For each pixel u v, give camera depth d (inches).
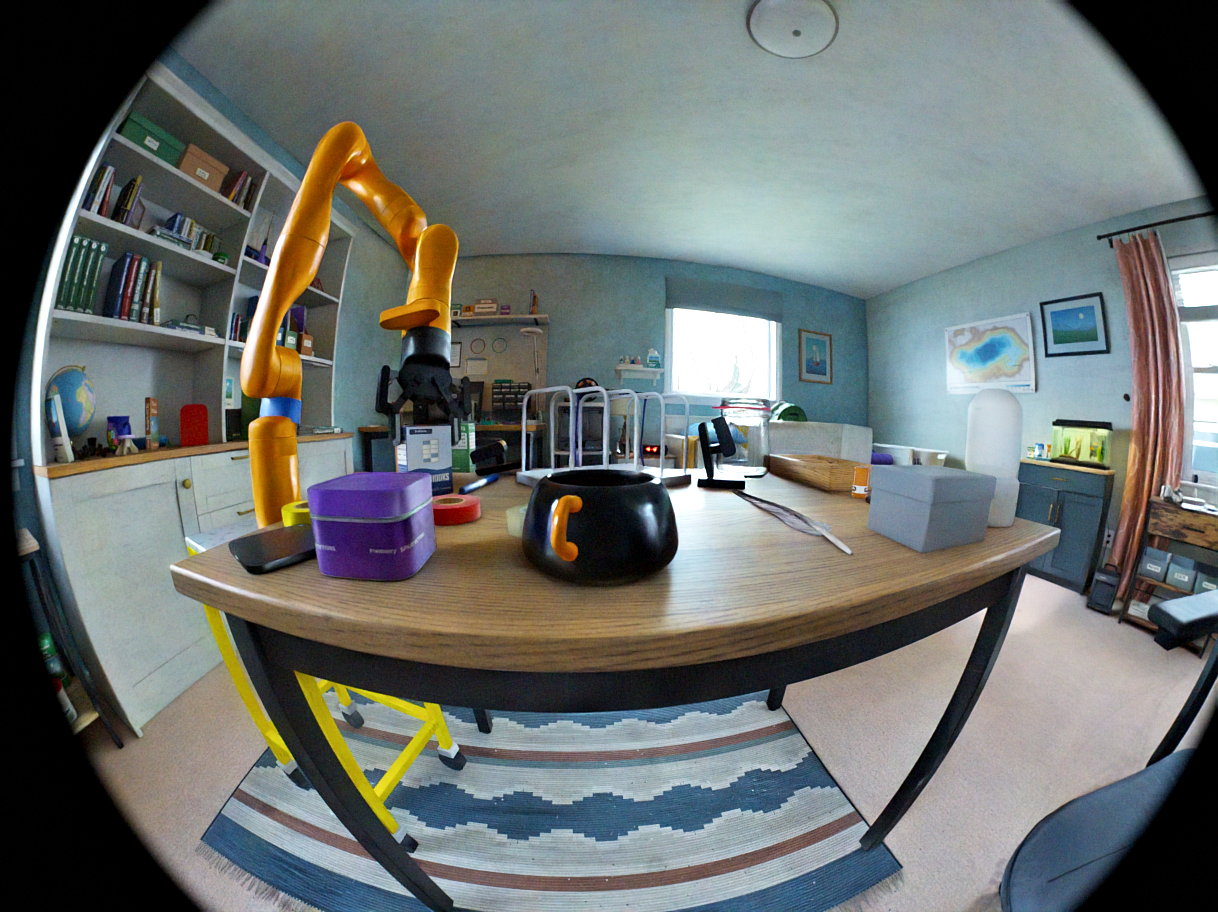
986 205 47.64
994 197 43.49
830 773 23.54
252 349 12.84
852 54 25.65
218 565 5.52
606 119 50.32
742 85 38.83
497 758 26.22
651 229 98.08
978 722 22.76
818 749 27.11
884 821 13.59
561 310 117.06
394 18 17.06
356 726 24.20
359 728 24.53
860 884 10.85
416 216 16.53
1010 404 10.82
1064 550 43.69
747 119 47.62
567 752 28.45
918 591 7.59
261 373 13.36
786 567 9.62
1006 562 8.52
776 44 26.74
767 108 43.56
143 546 13.48
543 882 13.78
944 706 27.57
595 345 120.24
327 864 8.55
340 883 7.58
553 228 96.19
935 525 9.63
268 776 13.02
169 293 19.26
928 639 42.32
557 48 31.43
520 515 12.05
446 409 18.45
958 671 32.78
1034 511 53.98
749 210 82.28
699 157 61.87
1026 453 64.66
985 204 47.50
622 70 37.38
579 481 11.43
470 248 103.56
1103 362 36.84
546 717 33.33
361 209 65.50
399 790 19.01
